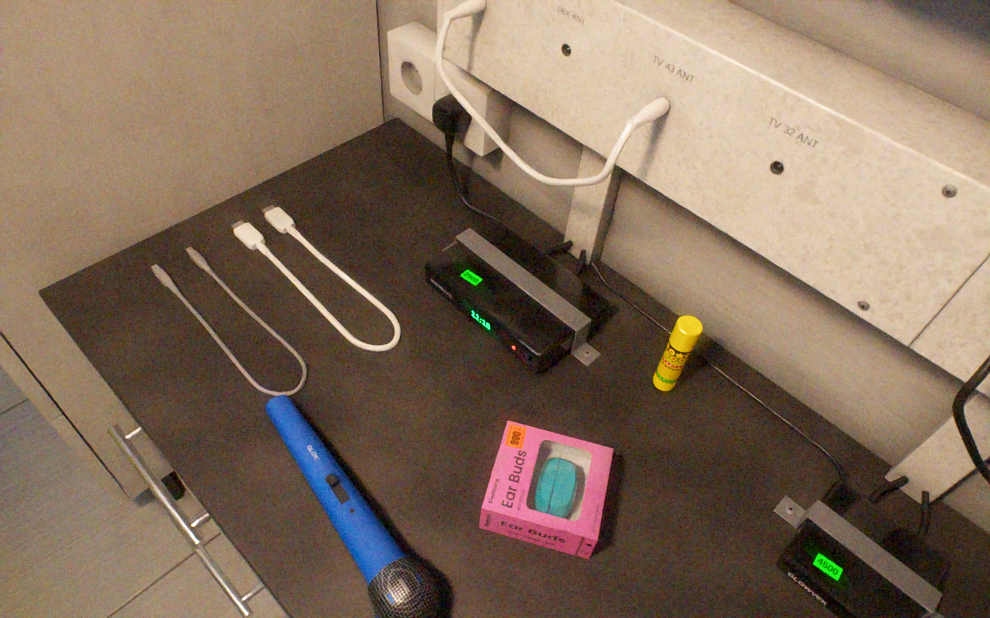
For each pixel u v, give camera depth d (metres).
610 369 0.696
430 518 0.583
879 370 0.607
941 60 0.450
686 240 0.688
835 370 0.641
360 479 0.600
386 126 0.924
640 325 0.736
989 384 0.462
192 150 0.776
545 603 0.545
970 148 0.425
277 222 0.778
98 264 0.733
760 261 0.637
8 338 0.747
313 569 0.548
